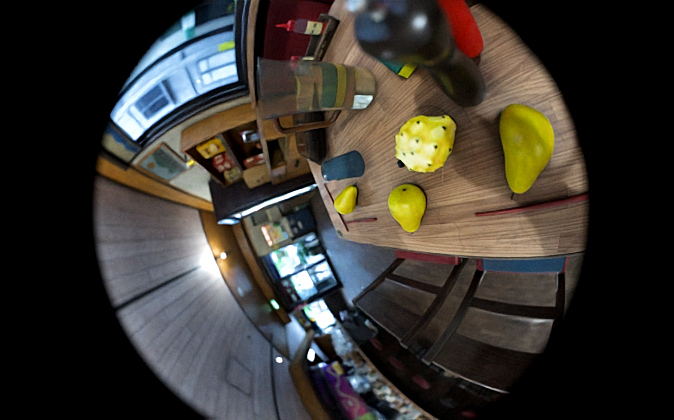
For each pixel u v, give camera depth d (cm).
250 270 337.4
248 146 119.3
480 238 14.2
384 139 25.0
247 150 124.7
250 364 90.4
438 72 5.4
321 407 72.0
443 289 37.4
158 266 49.8
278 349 194.3
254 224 391.7
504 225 10.3
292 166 131.9
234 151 100.2
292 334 337.2
